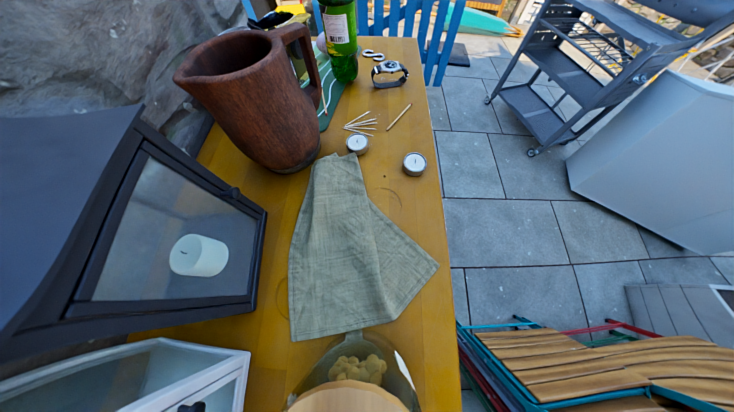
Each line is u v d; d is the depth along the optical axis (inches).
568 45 89.44
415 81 16.84
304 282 9.85
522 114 56.50
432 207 11.77
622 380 16.11
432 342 8.84
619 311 38.03
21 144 2.85
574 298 39.69
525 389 17.52
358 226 10.82
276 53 7.15
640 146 33.86
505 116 63.35
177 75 6.32
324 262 10.29
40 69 5.73
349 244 10.55
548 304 39.36
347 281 9.91
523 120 54.90
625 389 16.03
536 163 55.31
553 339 25.74
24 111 5.49
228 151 13.45
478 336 28.42
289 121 9.13
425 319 9.26
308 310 9.30
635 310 36.93
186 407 4.65
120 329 3.61
